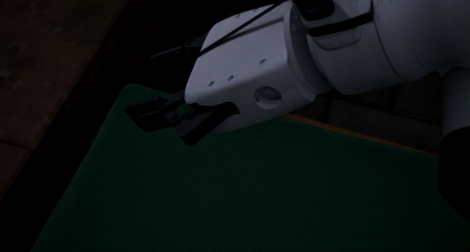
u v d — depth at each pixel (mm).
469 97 433
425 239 908
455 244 906
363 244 896
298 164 979
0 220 950
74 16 1198
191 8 1897
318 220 917
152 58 581
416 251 894
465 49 393
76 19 1193
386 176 973
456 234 917
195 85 493
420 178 975
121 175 944
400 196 953
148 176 947
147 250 868
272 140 1004
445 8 383
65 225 873
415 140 1999
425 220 929
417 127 2035
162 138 995
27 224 1120
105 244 869
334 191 951
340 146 999
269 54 461
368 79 434
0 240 1017
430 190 964
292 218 916
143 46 1502
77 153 1275
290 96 461
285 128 1012
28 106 1048
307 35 448
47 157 1109
